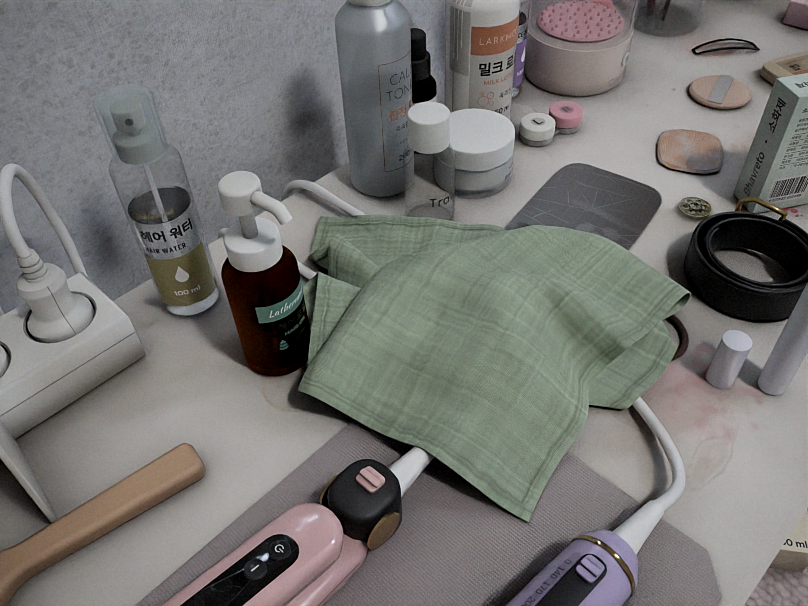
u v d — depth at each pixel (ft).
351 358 1.307
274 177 2.000
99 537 1.190
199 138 1.753
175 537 1.194
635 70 2.197
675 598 1.089
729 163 1.856
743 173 1.708
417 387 1.294
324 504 1.168
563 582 0.985
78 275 1.450
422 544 1.162
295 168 2.042
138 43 1.520
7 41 1.335
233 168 1.878
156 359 1.462
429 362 1.298
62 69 1.433
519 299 1.342
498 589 1.108
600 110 2.049
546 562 1.135
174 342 1.492
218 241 1.709
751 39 2.309
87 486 1.265
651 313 1.397
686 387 1.371
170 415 1.365
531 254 1.482
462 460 1.192
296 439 1.319
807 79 1.530
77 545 1.166
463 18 1.730
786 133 1.547
